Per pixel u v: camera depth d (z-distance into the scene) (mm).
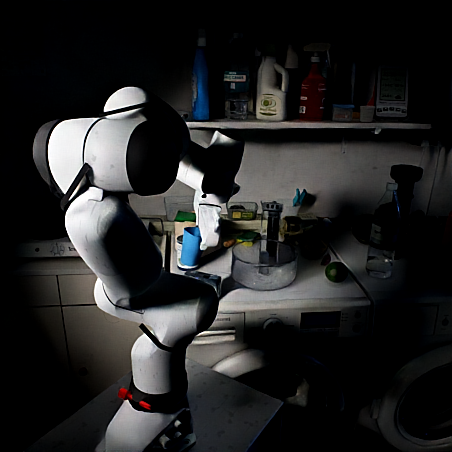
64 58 1592
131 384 937
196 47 1408
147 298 828
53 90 1629
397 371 1422
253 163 1815
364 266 1546
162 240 1717
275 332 1288
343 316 1329
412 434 1519
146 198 1822
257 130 1766
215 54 1630
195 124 1438
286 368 1330
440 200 1973
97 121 637
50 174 648
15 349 1568
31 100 1633
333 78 1652
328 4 1598
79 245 646
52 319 1538
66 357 1603
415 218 1746
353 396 1458
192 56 1637
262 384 1916
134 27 1579
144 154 596
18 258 1539
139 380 906
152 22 1580
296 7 1612
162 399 905
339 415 1425
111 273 690
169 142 628
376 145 1844
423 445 1532
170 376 899
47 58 1585
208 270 1488
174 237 1753
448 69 1756
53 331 1557
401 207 1527
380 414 1461
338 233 1834
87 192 642
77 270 1475
